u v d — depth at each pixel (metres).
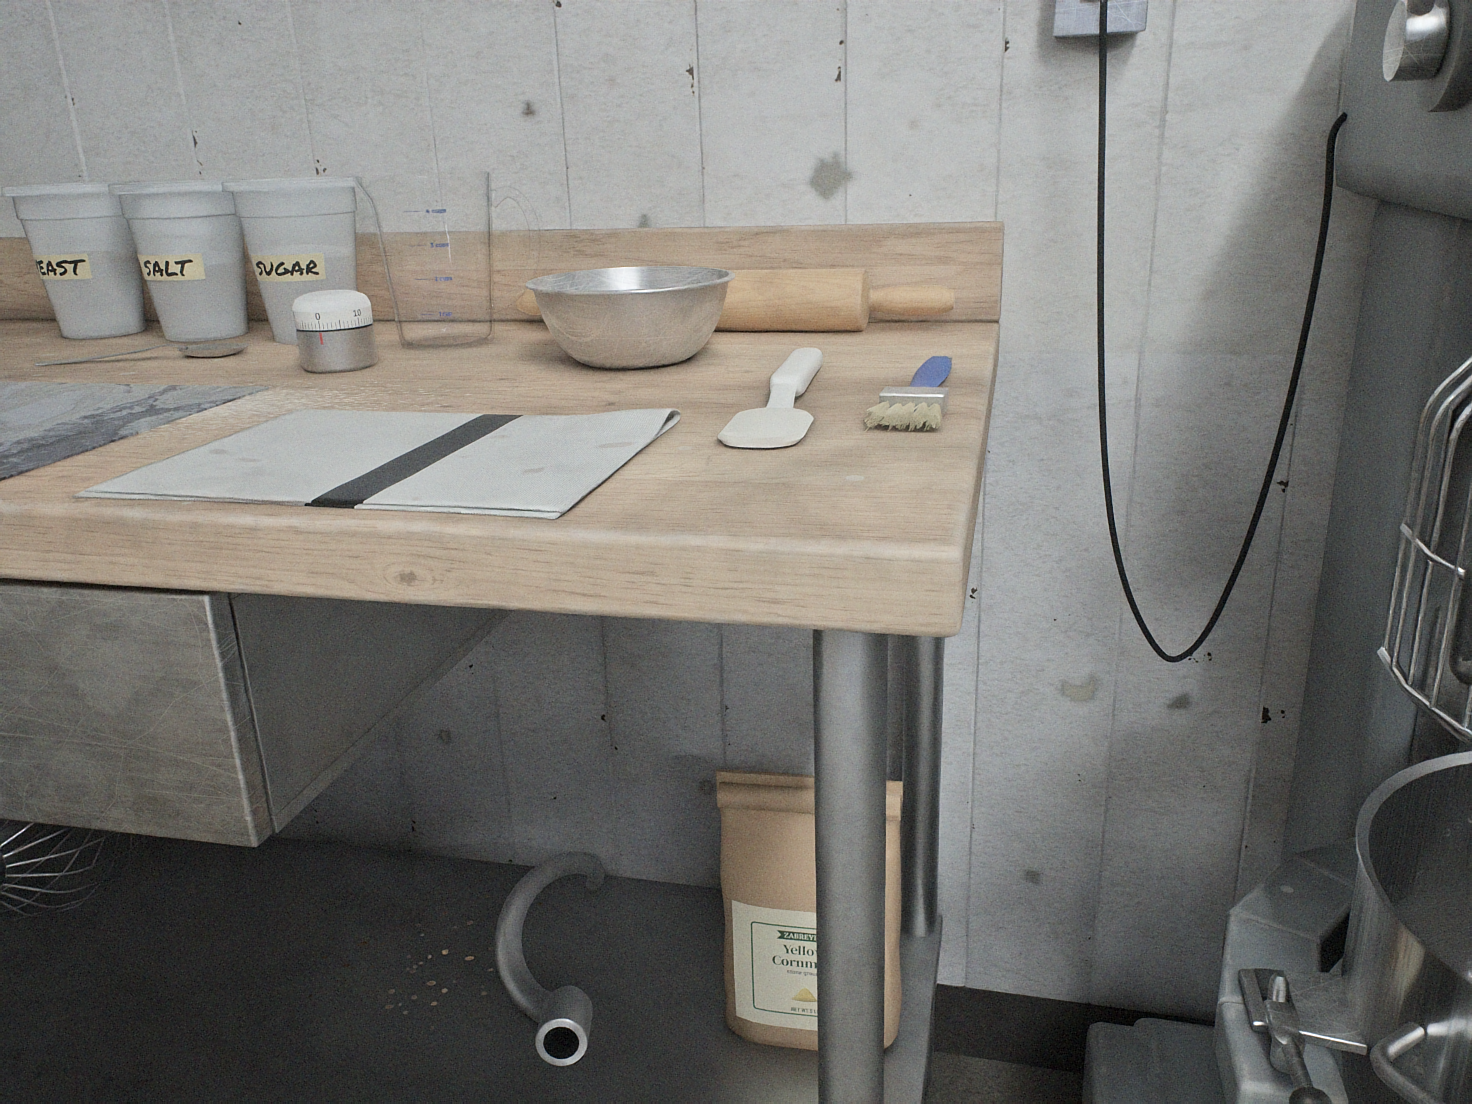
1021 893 1.320
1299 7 0.978
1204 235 1.052
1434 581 0.755
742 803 1.075
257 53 1.206
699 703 1.338
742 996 1.113
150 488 0.640
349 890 1.392
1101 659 1.206
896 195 1.103
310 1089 1.102
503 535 0.566
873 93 1.078
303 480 0.645
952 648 1.242
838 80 1.081
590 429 0.731
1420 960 0.673
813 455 0.670
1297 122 1.006
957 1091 1.360
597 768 1.401
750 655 1.302
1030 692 1.237
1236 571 1.067
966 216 1.094
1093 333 1.102
